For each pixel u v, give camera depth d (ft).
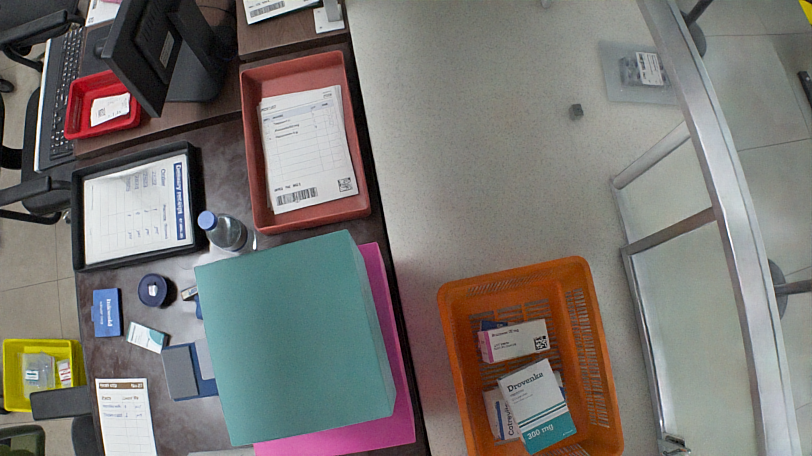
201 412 3.173
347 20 2.994
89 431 4.012
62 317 5.695
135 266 3.384
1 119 4.414
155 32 2.765
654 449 2.359
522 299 2.523
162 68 2.988
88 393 3.176
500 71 2.807
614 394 2.150
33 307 5.714
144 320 3.302
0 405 5.181
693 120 1.636
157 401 3.181
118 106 3.634
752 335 1.468
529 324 2.222
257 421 1.332
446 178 2.669
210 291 1.409
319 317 1.396
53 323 5.675
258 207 2.670
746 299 1.495
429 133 2.723
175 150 3.551
